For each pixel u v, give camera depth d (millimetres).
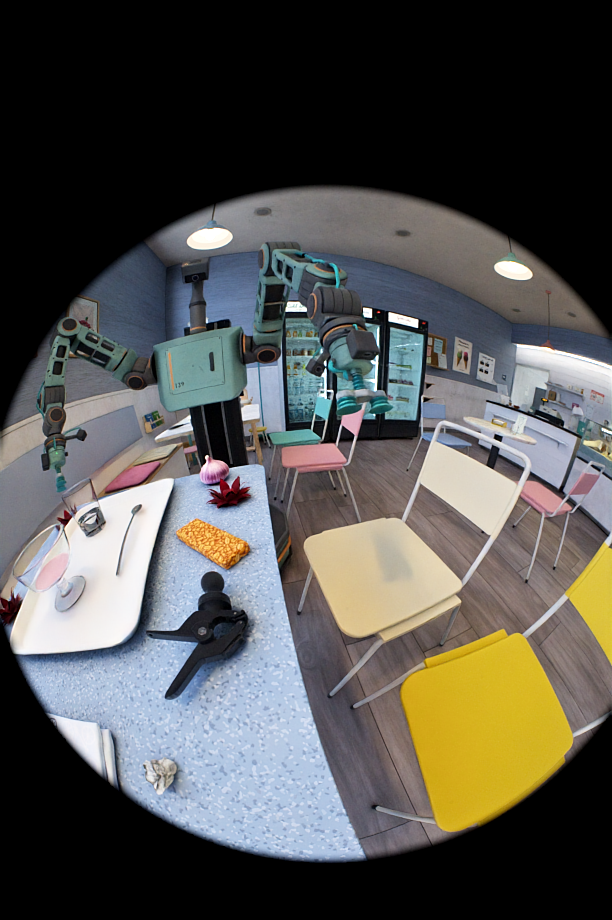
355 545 706
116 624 167
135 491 396
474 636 859
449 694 333
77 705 80
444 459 635
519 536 1451
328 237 1405
